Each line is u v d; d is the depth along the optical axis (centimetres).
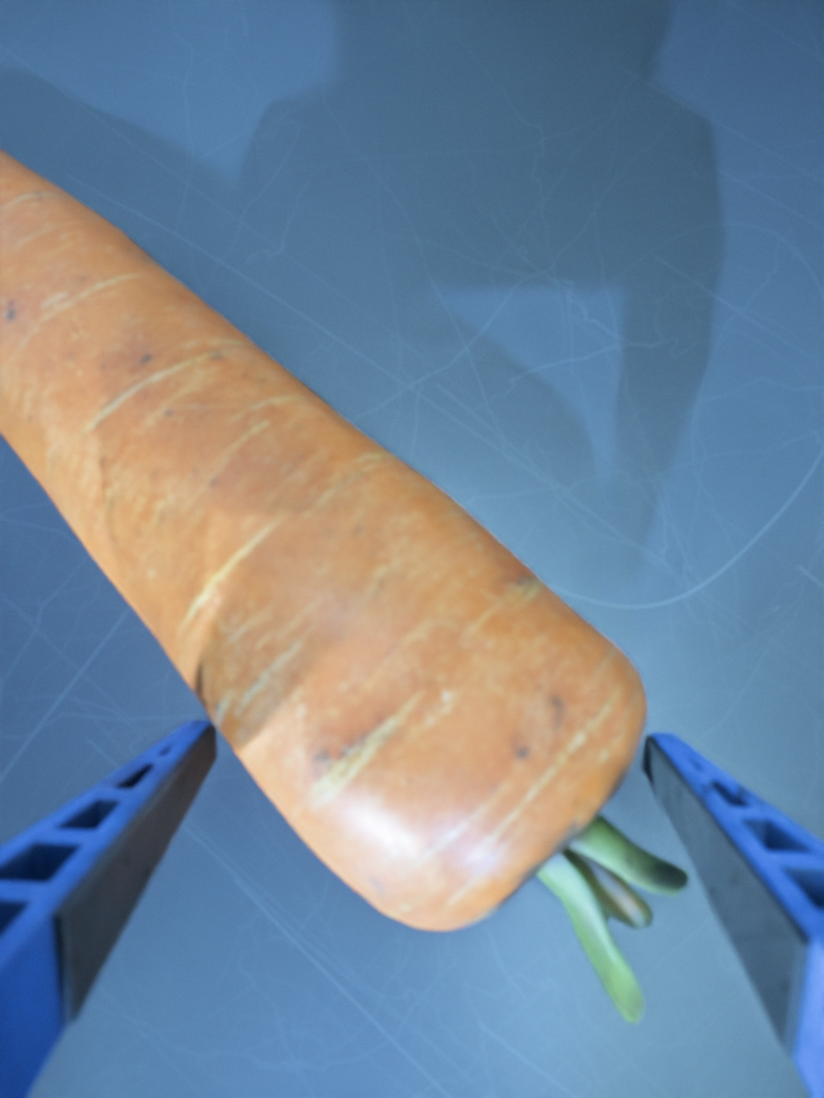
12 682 16.2
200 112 19.1
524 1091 14.2
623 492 16.7
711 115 18.6
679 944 14.7
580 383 17.2
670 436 16.9
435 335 17.6
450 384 17.3
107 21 19.9
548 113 18.8
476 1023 14.5
